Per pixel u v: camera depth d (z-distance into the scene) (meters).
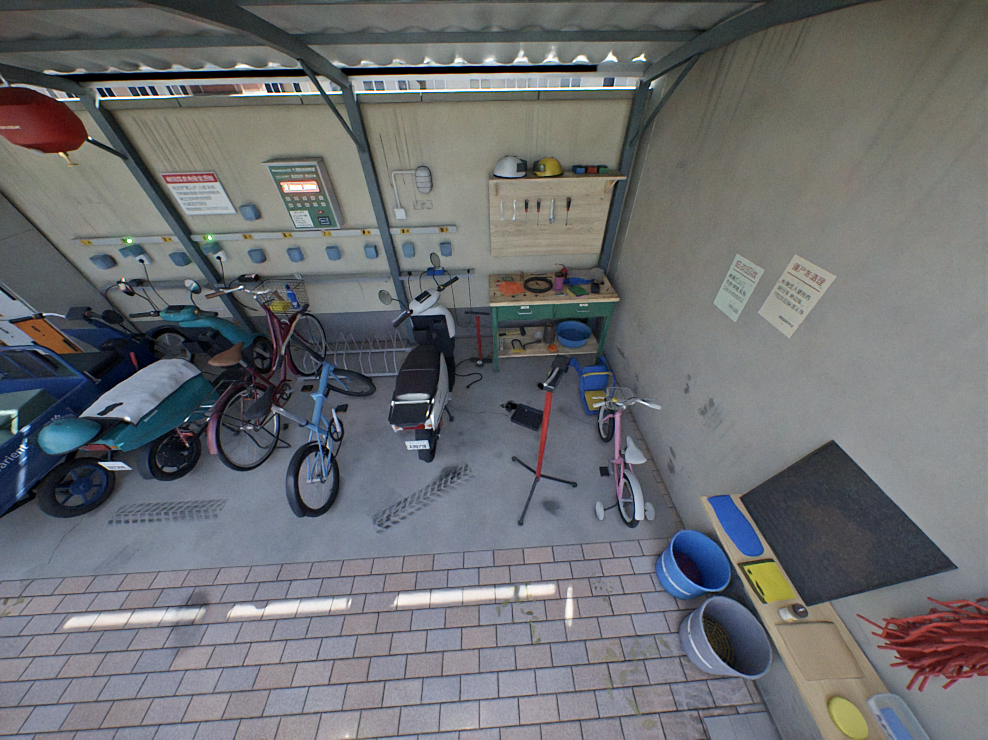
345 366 3.265
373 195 2.633
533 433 2.782
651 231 2.443
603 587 1.935
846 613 1.179
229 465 2.187
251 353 2.941
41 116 1.346
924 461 0.944
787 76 1.305
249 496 2.385
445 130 2.435
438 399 2.150
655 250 2.400
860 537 1.085
